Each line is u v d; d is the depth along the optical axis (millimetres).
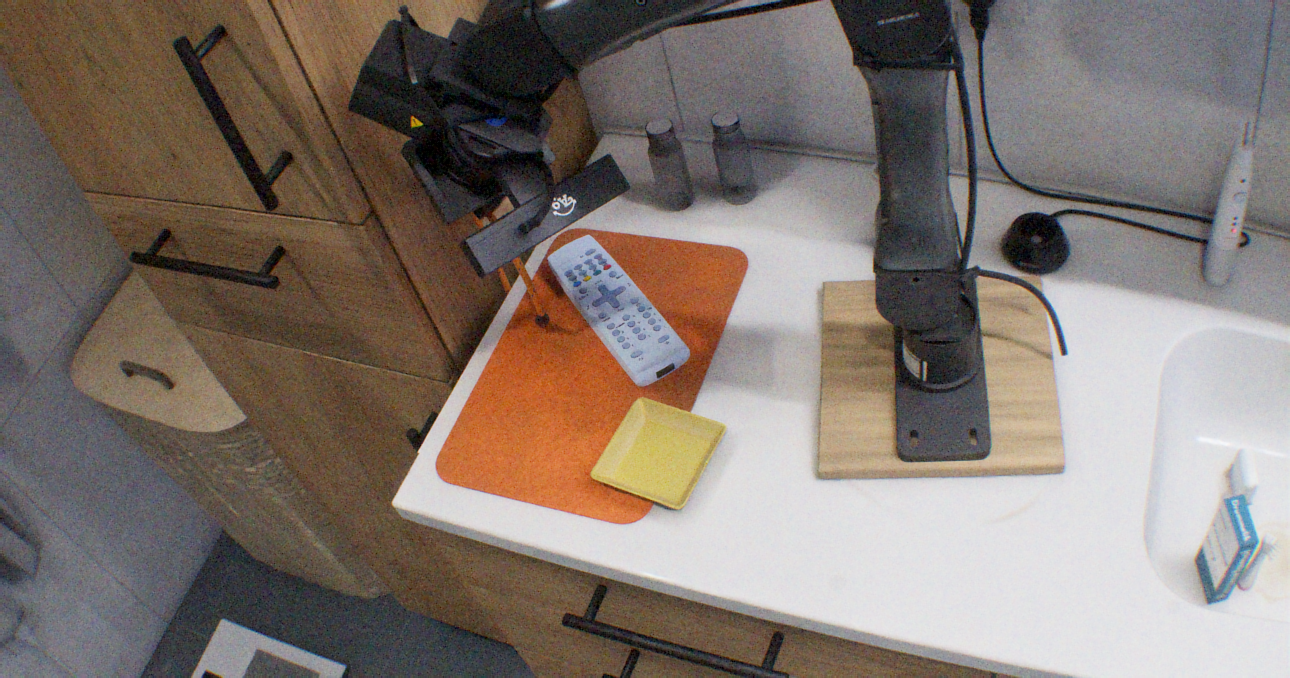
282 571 1962
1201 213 918
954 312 777
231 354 1178
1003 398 840
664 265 1031
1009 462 802
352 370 1080
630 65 1096
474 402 976
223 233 959
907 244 730
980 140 988
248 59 736
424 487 931
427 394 1054
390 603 1869
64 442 1642
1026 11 840
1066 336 878
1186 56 800
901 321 797
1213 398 887
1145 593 717
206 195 916
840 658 851
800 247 1010
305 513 1639
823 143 1078
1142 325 865
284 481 1566
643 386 945
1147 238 923
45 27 798
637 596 906
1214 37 769
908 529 803
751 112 1084
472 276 1021
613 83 1127
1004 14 852
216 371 1239
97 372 1559
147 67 791
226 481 1595
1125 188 950
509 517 893
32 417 1569
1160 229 920
